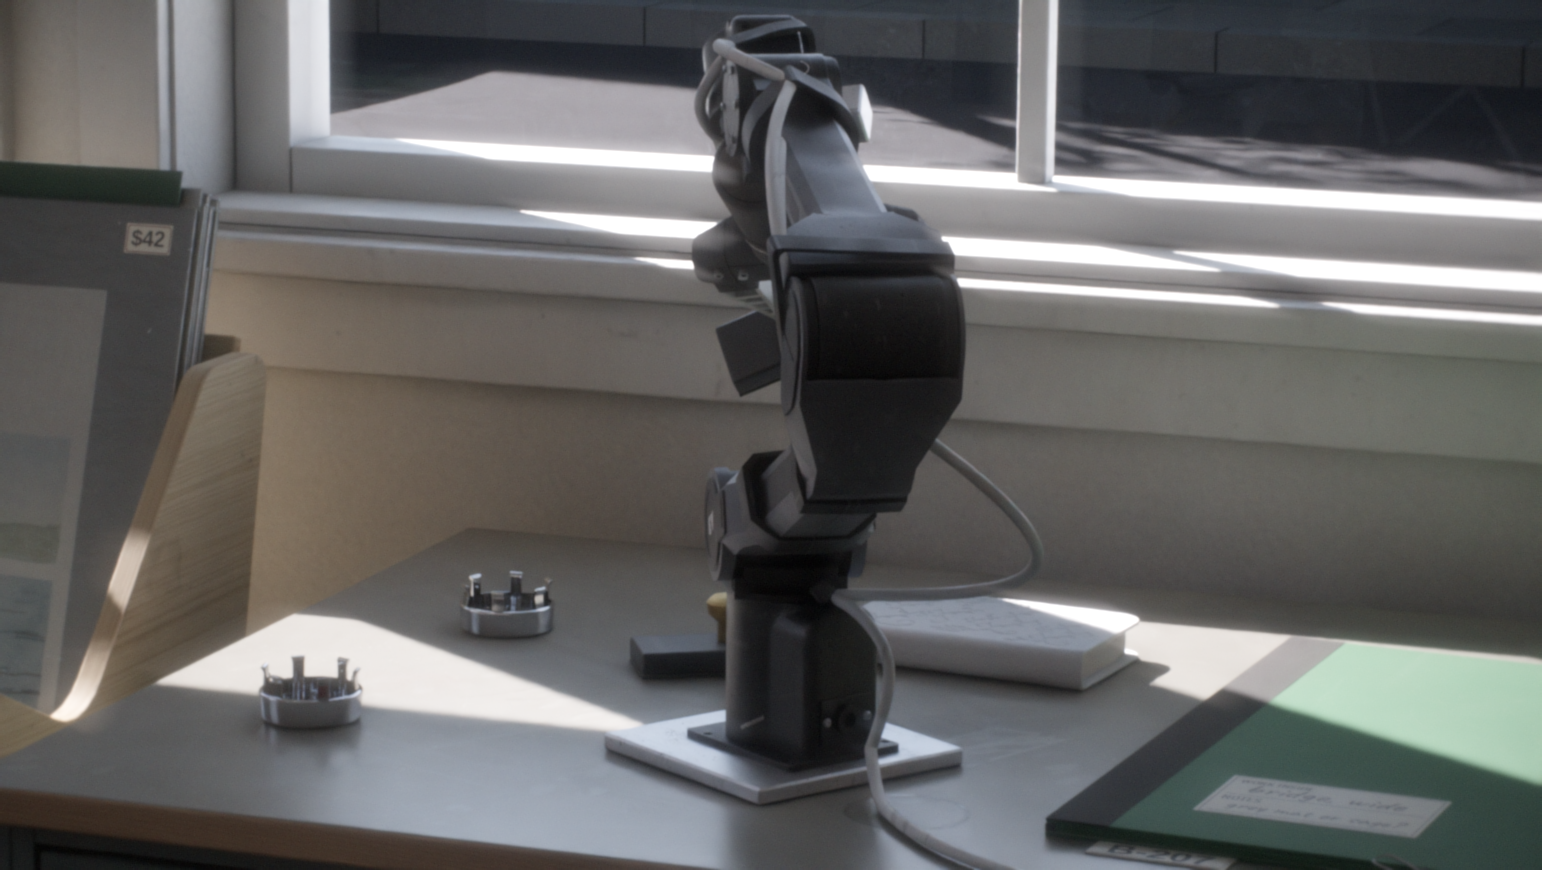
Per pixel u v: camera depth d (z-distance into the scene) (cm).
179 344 284.4
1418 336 273.5
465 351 298.5
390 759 236.9
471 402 300.6
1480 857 217.0
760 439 293.6
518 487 300.5
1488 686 251.2
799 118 226.4
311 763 235.9
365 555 305.6
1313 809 225.2
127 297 286.0
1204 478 283.2
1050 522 287.4
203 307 288.8
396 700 249.5
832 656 232.0
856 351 206.0
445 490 302.5
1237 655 262.0
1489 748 237.7
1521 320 271.4
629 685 253.4
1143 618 271.3
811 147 222.3
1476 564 277.9
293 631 265.8
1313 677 252.9
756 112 227.0
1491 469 276.5
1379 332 274.3
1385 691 249.9
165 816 227.5
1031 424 285.3
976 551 289.6
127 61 303.1
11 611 286.0
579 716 246.3
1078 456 285.9
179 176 286.4
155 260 285.7
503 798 229.4
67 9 306.0
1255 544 282.8
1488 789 229.5
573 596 275.7
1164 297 279.2
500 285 294.9
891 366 206.6
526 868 220.7
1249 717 243.8
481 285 295.4
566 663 258.5
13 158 309.5
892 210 245.4
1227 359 279.7
